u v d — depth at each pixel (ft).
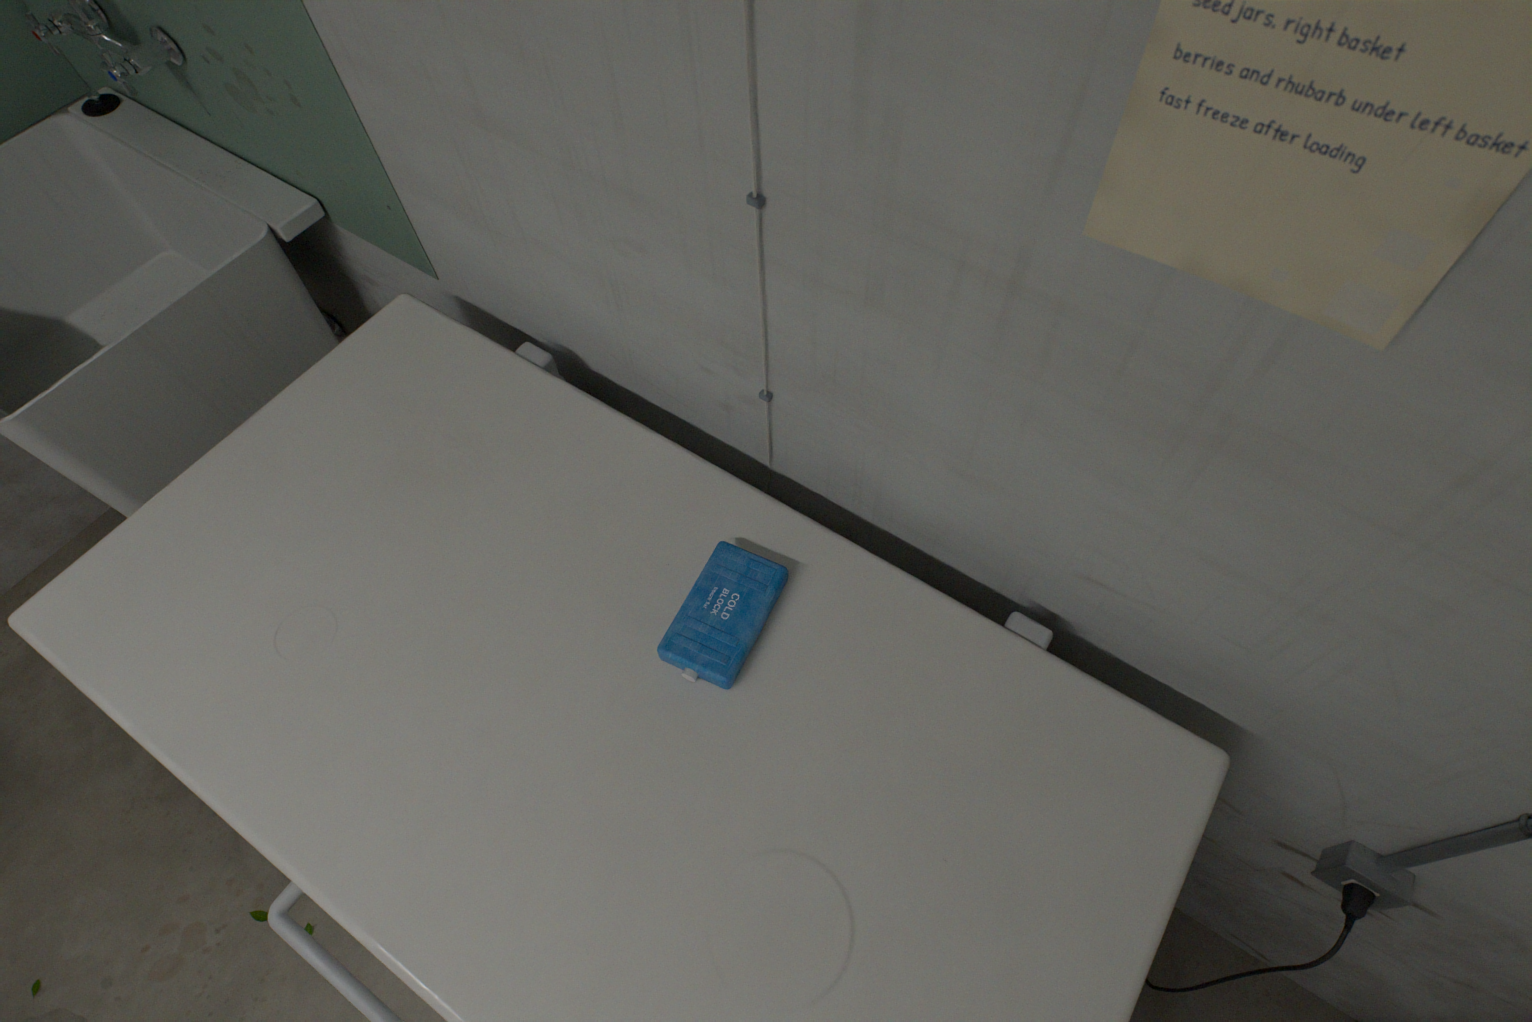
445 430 3.789
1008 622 3.319
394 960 2.715
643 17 2.393
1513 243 1.590
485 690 3.168
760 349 3.312
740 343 3.362
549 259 3.737
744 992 2.653
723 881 2.818
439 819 2.933
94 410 4.202
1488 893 3.240
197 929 5.359
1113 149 1.880
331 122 3.930
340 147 4.069
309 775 3.016
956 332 2.618
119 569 3.453
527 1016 2.628
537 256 3.779
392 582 3.404
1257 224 1.824
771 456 3.925
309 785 2.998
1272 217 1.795
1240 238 1.868
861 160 2.329
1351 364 1.955
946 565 3.748
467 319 4.789
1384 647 2.576
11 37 5.067
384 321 4.132
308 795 2.981
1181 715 3.556
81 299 5.626
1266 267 1.881
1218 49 1.620
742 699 3.135
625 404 4.423
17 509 6.380
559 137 3.034
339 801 2.969
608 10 2.449
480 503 3.589
